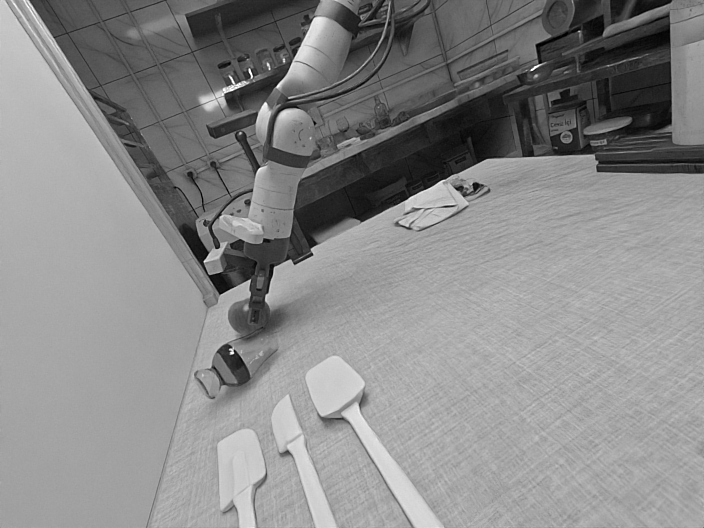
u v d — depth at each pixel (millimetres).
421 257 603
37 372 291
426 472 261
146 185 747
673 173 514
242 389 460
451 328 400
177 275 738
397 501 251
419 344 397
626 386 259
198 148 2219
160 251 712
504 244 526
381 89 2508
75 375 329
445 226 687
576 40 1321
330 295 613
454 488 243
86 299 402
